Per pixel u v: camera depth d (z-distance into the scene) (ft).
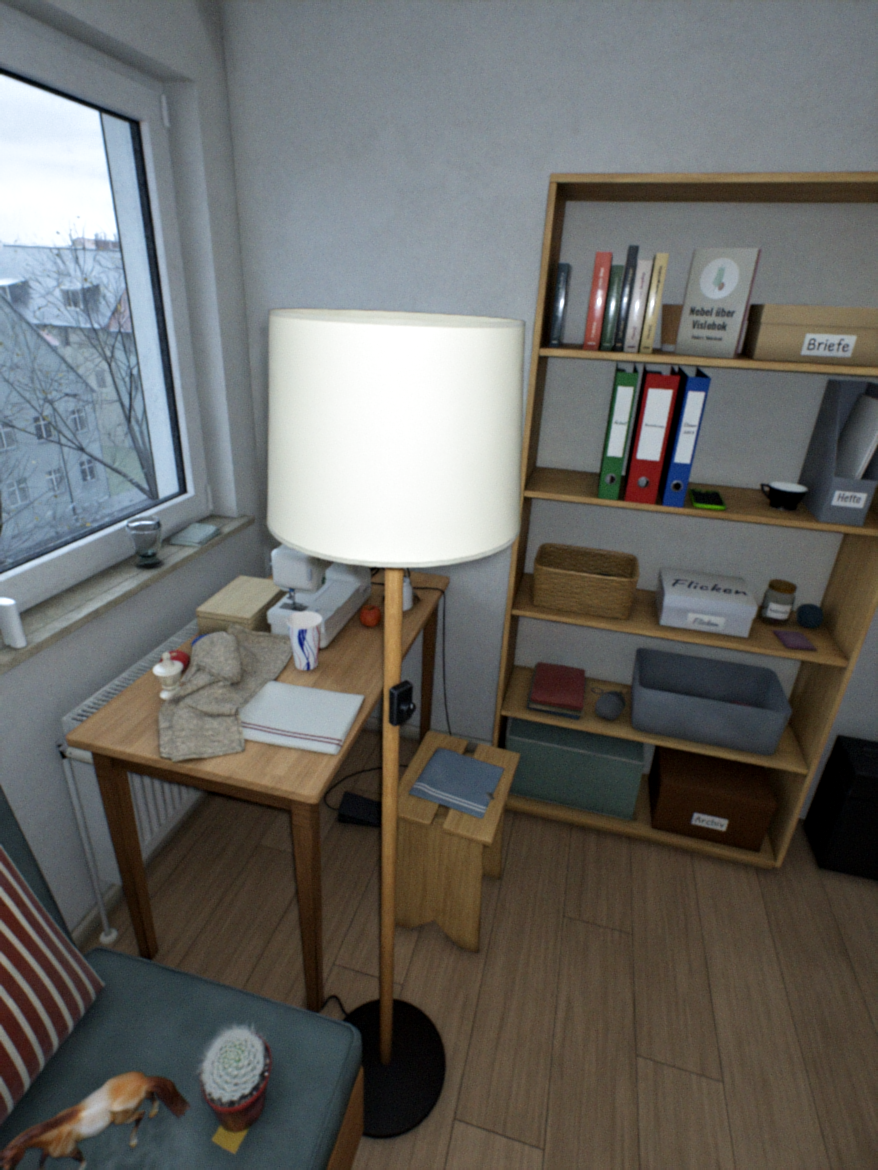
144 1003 3.783
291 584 5.355
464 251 5.882
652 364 5.761
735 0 4.756
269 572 7.879
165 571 5.737
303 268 6.321
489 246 5.811
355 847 6.625
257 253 6.381
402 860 5.483
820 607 6.199
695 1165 4.333
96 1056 3.523
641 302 4.919
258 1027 3.687
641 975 5.510
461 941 5.631
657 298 4.859
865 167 4.931
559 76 5.197
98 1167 3.104
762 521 5.145
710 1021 5.190
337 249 6.166
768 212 5.116
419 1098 4.556
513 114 5.376
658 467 5.192
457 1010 5.172
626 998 5.324
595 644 7.006
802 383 5.517
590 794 6.803
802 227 5.098
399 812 5.132
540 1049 4.936
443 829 5.017
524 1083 4.722
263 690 4.912
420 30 5.319
